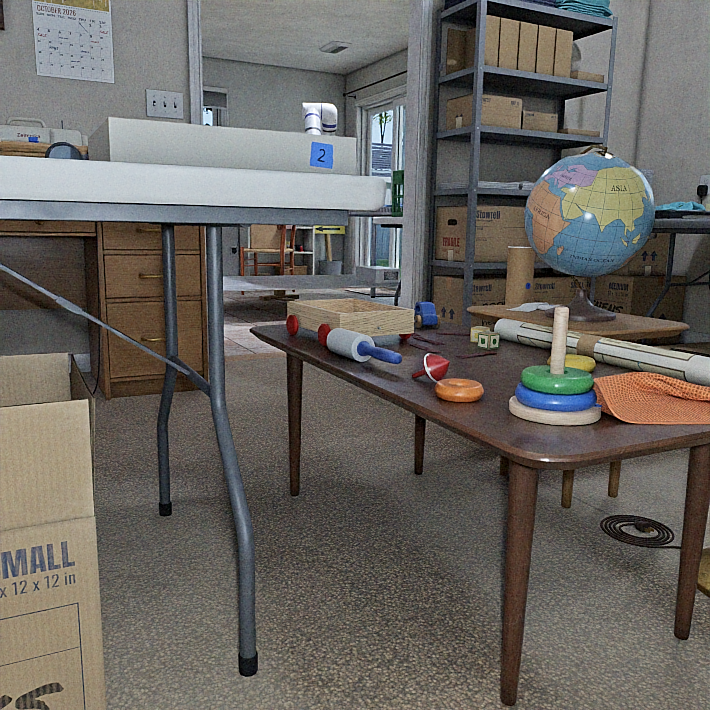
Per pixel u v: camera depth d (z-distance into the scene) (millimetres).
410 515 1600
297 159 895
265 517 1575
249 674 1018
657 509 1661
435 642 1111
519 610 933
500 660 1068
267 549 1420
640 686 1013
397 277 5509
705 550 1419
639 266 3959
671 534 1524
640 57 4244
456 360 1310
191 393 2718
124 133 794
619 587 1293
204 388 1123
